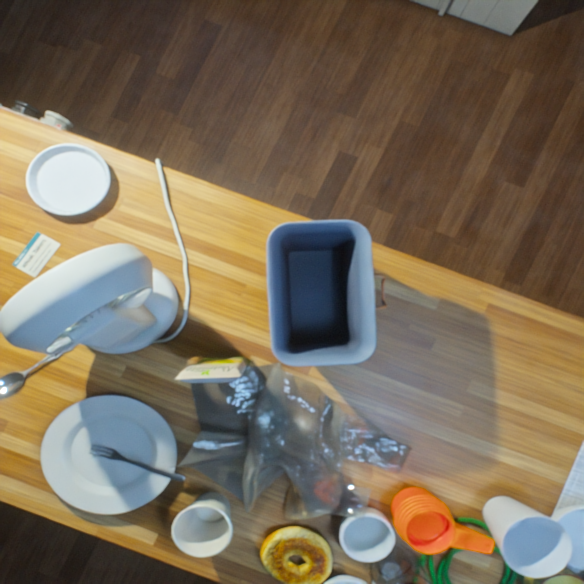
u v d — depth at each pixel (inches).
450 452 32.81
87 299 24.12
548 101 70.28
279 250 28.43
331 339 32.93
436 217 69.75
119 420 32.77
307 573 31.62
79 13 70.99
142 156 70.21
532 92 70.34
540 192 69.82
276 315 27.86
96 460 32.68
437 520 29.88
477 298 33.17
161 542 32.67
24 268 33.30
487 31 70.68
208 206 33.46
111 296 24.80
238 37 70.78
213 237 33.38
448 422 32.88
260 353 33.09
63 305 23.74
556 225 69.64
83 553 68.25
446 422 32.88
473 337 33.08
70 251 33.38
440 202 69.82
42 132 33.68
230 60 70.66
